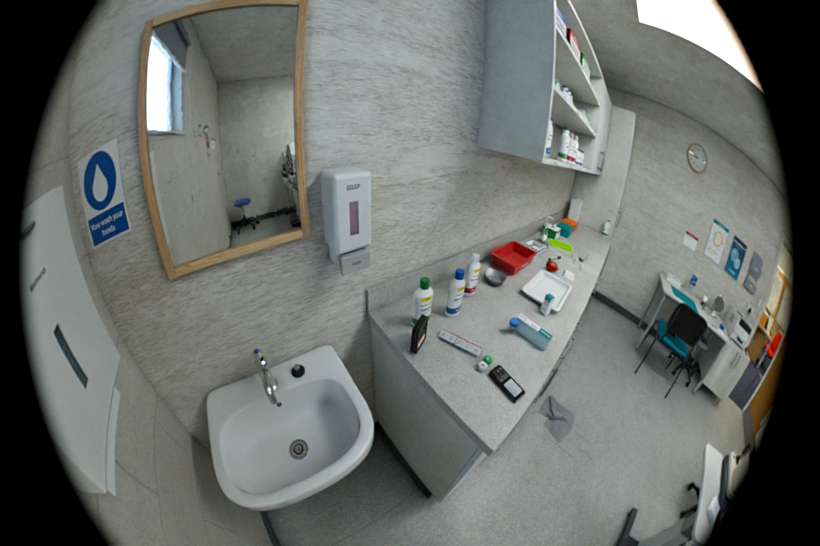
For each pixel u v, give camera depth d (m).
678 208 1.395
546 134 0.647
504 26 0.605
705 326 0.805
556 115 1.027
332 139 0.544
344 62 0.471
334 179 0.503
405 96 0.616
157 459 0.251
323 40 0.413
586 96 1.048
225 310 0.513
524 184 1.294
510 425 0.504
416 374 0.662
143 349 0.350
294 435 0.611
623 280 2.201
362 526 0.801
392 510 0.892
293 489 0.382
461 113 0.774
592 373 1.593
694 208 1.193
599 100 1.092
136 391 0.289
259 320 0.594
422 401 0.701
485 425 0.511
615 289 2.315
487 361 0.666
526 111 0.677
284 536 0.660
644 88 1.208
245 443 0.520
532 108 0.656
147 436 0.257
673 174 1.360
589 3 0.646
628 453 0.902
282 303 0.627
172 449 0.345
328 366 0.707
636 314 2.076
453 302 0.821
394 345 0.735
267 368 0.571
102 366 0.133
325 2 0.363
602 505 0.685
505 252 1.298
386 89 0.572
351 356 0.900
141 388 0.318
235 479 0.377
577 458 1.020
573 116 0.891
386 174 0.690
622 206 2.049
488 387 0.607
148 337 0.359
